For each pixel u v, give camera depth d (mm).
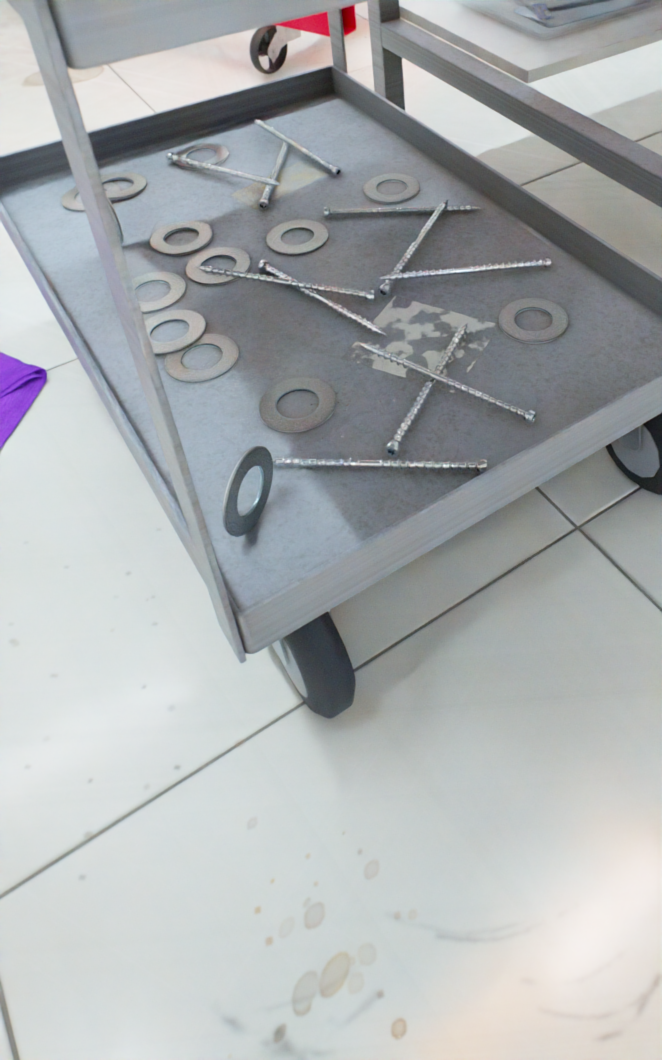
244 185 892
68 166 917
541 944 486
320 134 980
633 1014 461
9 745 577
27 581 676
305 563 532
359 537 547
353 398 645
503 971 477
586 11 1046
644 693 599
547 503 731
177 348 684
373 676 611
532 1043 453
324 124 999
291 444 610
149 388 371
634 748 570
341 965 480
